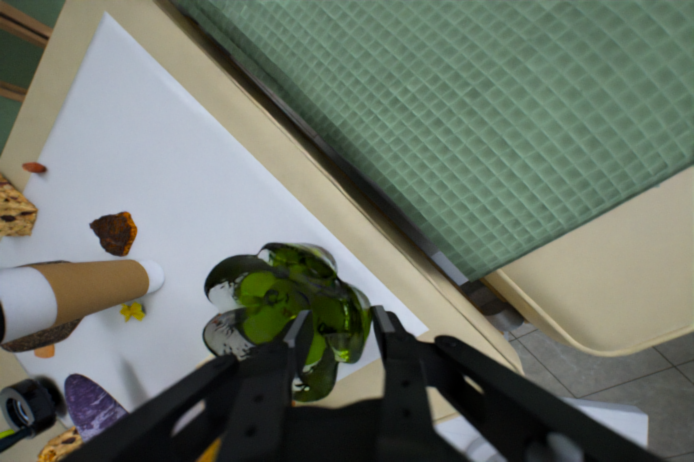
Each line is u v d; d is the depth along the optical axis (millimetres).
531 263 131
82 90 218
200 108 181
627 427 195
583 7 92
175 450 58
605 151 99
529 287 136
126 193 218
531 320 156
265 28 137
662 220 112
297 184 167
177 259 209
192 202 196
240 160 176
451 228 121
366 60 120
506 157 108
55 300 143
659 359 656
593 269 123
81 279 157
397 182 124
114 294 174
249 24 140
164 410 53
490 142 108
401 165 122
